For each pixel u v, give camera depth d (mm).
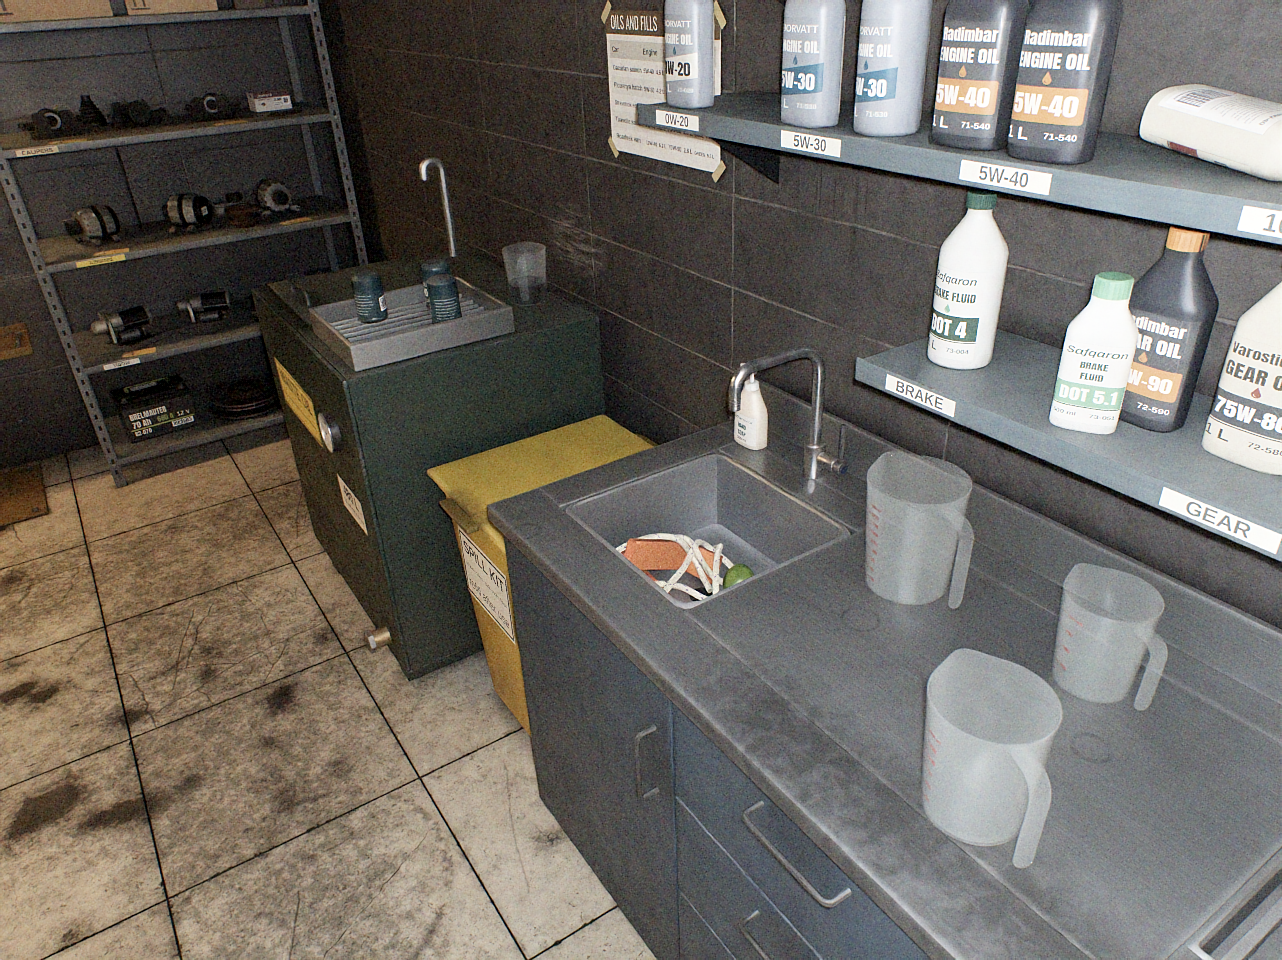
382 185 3696
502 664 2352
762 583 1473
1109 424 1077
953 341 1252
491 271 2792
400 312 2396
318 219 3753
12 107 3448
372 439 2173
